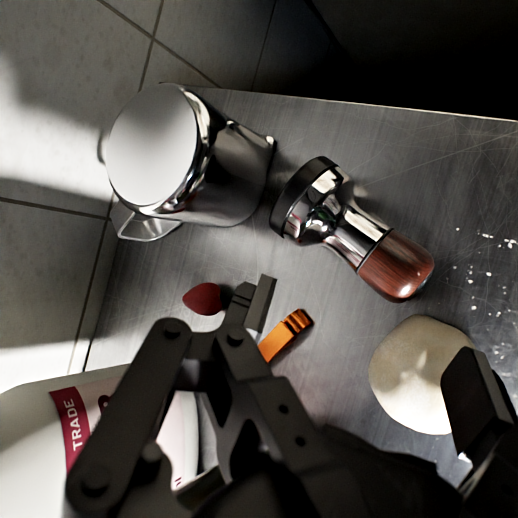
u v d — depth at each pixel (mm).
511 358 227
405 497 104
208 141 238
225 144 252
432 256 250
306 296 286
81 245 353
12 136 284
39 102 292
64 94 305
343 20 454
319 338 280
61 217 330
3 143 280
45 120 299
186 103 241
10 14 263
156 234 345
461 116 248
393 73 547
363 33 469
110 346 372
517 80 477
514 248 230
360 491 92
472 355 162
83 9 300
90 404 245
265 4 464
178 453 296
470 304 239
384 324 260
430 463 115
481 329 235
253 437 120
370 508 89
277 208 242
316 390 279
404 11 407
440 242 248
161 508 92
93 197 350
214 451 313
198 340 134
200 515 89
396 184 263
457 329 228
